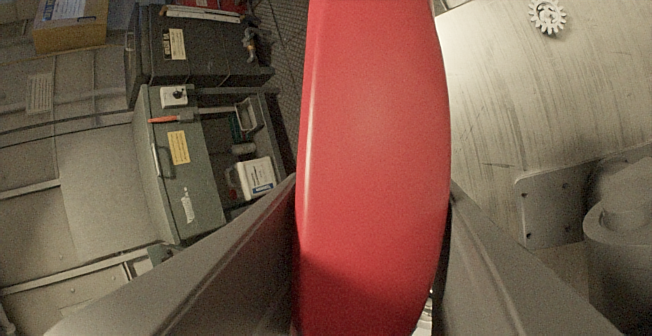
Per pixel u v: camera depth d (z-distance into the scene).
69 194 1.101
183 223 1.095
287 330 0.060
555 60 0.136
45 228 0.972
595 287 0.061
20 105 0.900
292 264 0.060
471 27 0.185
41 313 0.796
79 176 1.166
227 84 1.601
